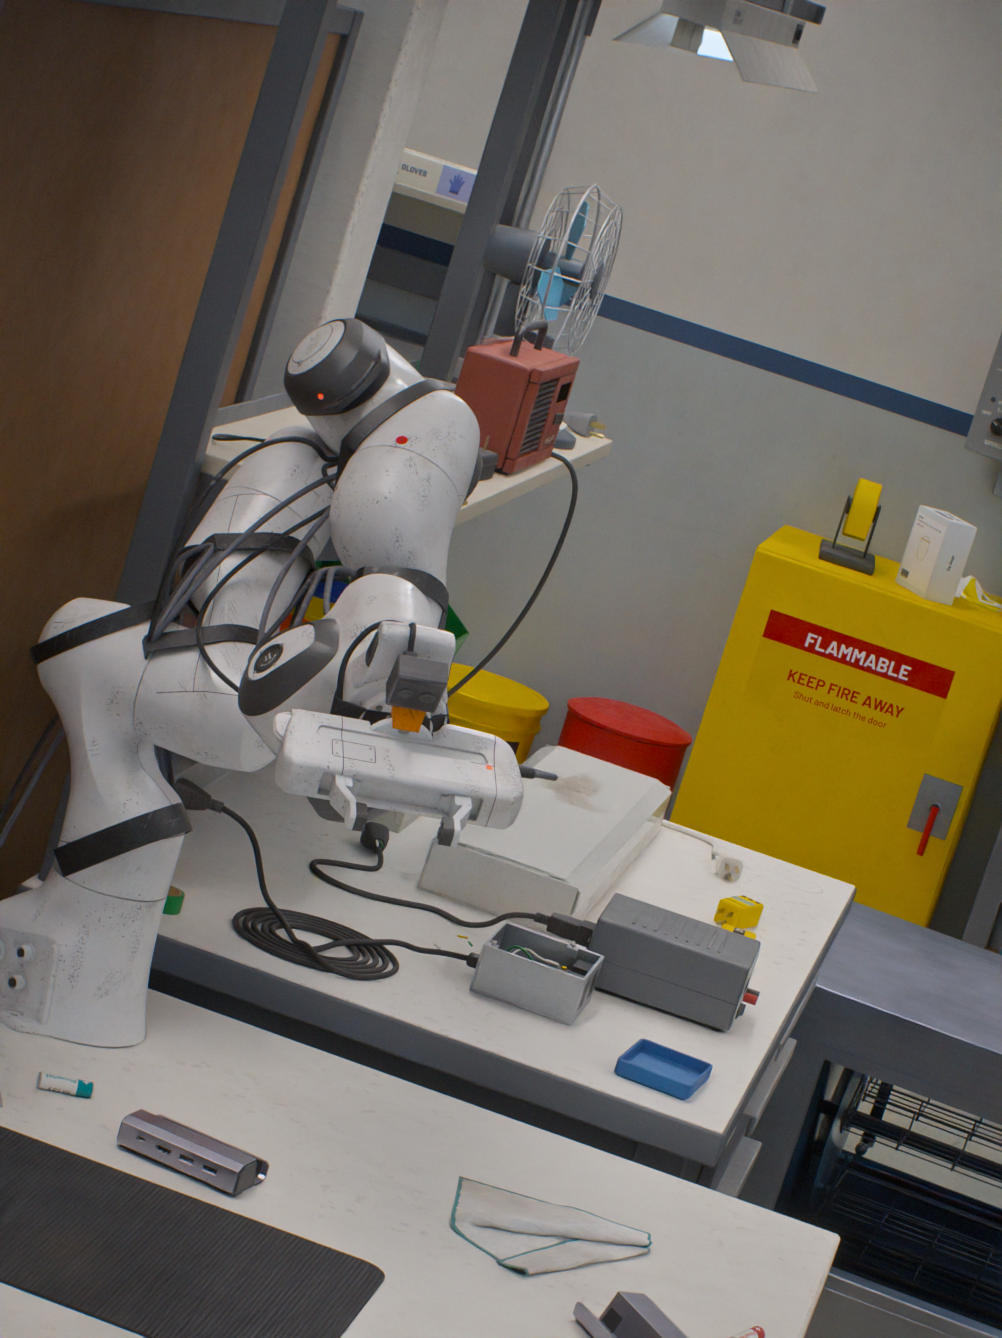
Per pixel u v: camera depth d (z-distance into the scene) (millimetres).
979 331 7607
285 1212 3030
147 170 3441
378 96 4061
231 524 3281
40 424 3392
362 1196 3123
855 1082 5125
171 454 3471
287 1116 3262
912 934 5303
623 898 3896
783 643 7324
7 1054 3192
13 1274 2720
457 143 7737
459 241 4505
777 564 7295
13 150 3041
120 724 3234
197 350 3445
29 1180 2913
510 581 7908
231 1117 3214
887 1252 5131
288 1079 3361
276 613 3278
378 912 3847
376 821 4190
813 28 7545
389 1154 3248
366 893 3886
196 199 3642
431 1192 3186
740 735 7379
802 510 7755
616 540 7845
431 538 3157
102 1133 3076
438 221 7779
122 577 3505
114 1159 3026
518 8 7654
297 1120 3260
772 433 7734
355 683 2944
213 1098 3248
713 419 7753
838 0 7523
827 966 4974
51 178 3167
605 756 7592
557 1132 3536
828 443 7716
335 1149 3217
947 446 7669
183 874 3760
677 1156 3504
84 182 3263
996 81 7495
